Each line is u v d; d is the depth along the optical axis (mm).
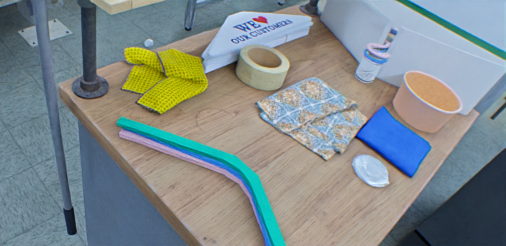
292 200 592
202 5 2547
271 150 663
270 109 717
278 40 893
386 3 867
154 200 609
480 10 1097
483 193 1091
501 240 1073
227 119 710
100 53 2411
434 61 744
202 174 620
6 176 1734
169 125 691
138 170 620
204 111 721
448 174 1871
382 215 578
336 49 923
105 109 712
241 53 778
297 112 709
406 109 732
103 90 742
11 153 1827
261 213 546
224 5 2985
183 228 565
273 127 703
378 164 644
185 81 770
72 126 1963
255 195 559
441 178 1847
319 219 570
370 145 676
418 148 673
